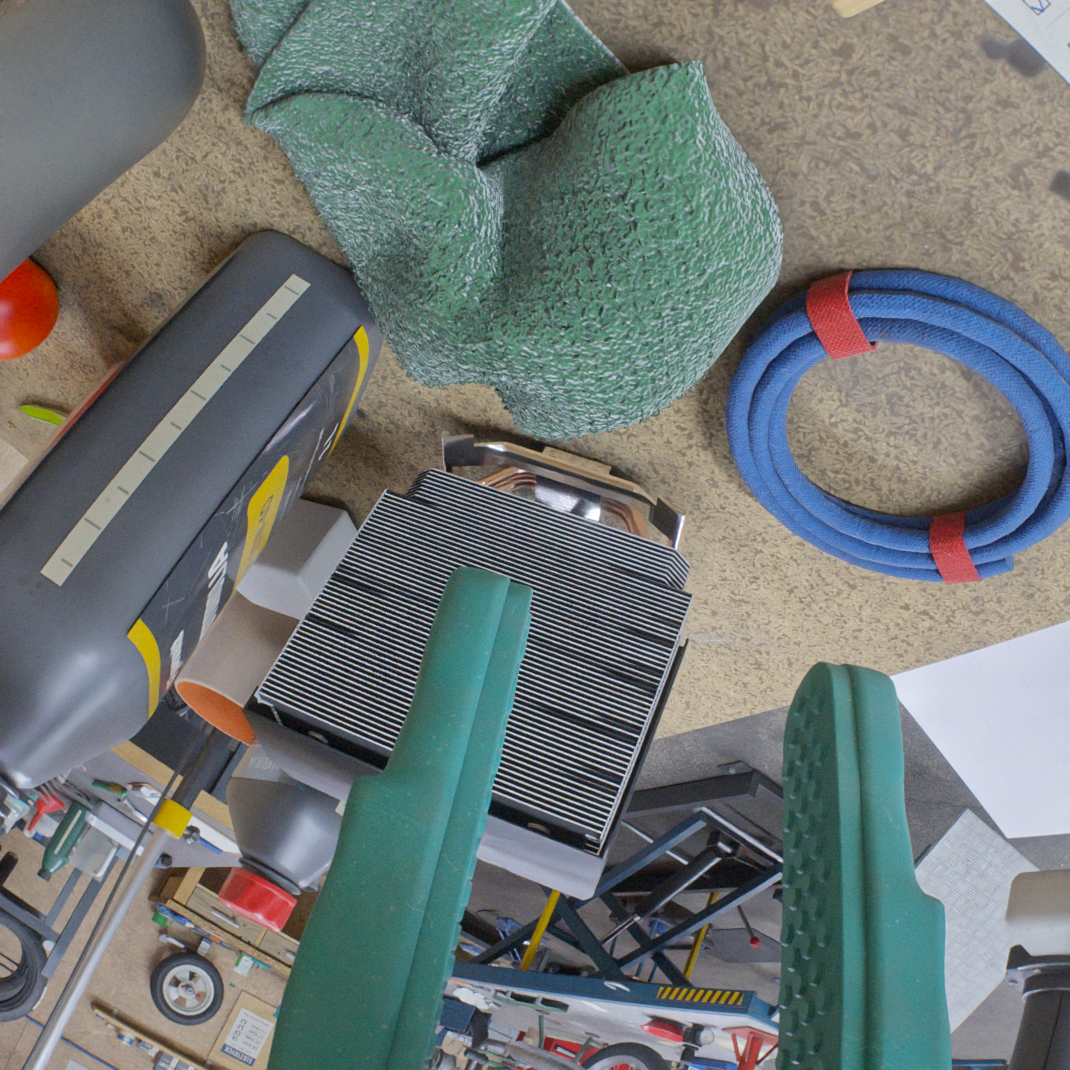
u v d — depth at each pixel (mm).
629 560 327
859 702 116
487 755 100
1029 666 573
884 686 119
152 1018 4309
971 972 1928
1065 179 201
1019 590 319
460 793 96
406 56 229
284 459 297
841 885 97
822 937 95
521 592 119
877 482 309
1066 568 301
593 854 266
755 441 296
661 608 317
